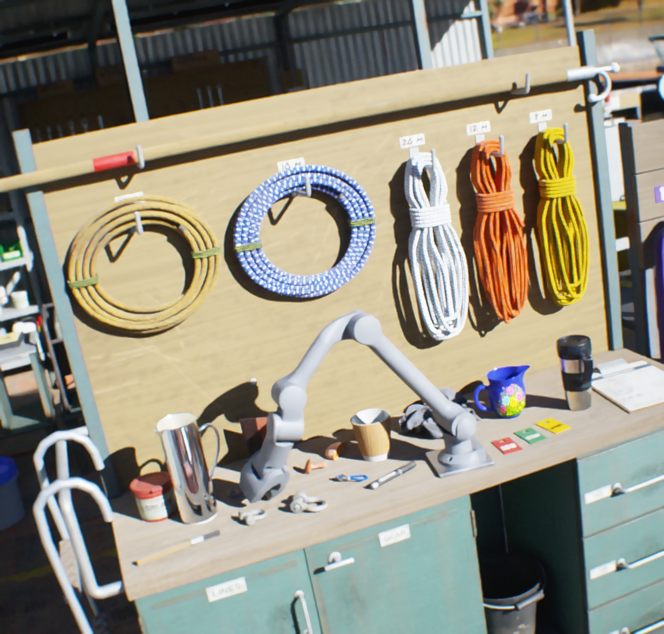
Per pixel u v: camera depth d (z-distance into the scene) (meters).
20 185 1.990
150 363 2.238
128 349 2.212
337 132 2.263
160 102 6.535
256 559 1.922
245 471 2.074
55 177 2.012
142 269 2.179
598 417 2.249
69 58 6.332
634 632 2.381
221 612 1.948
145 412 2.262
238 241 2.197
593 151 2.513
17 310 6.195
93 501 4.133
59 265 2.094
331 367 2.401
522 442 2.191
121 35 3.945
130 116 6.487
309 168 2.204
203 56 6.417
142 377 2.239
